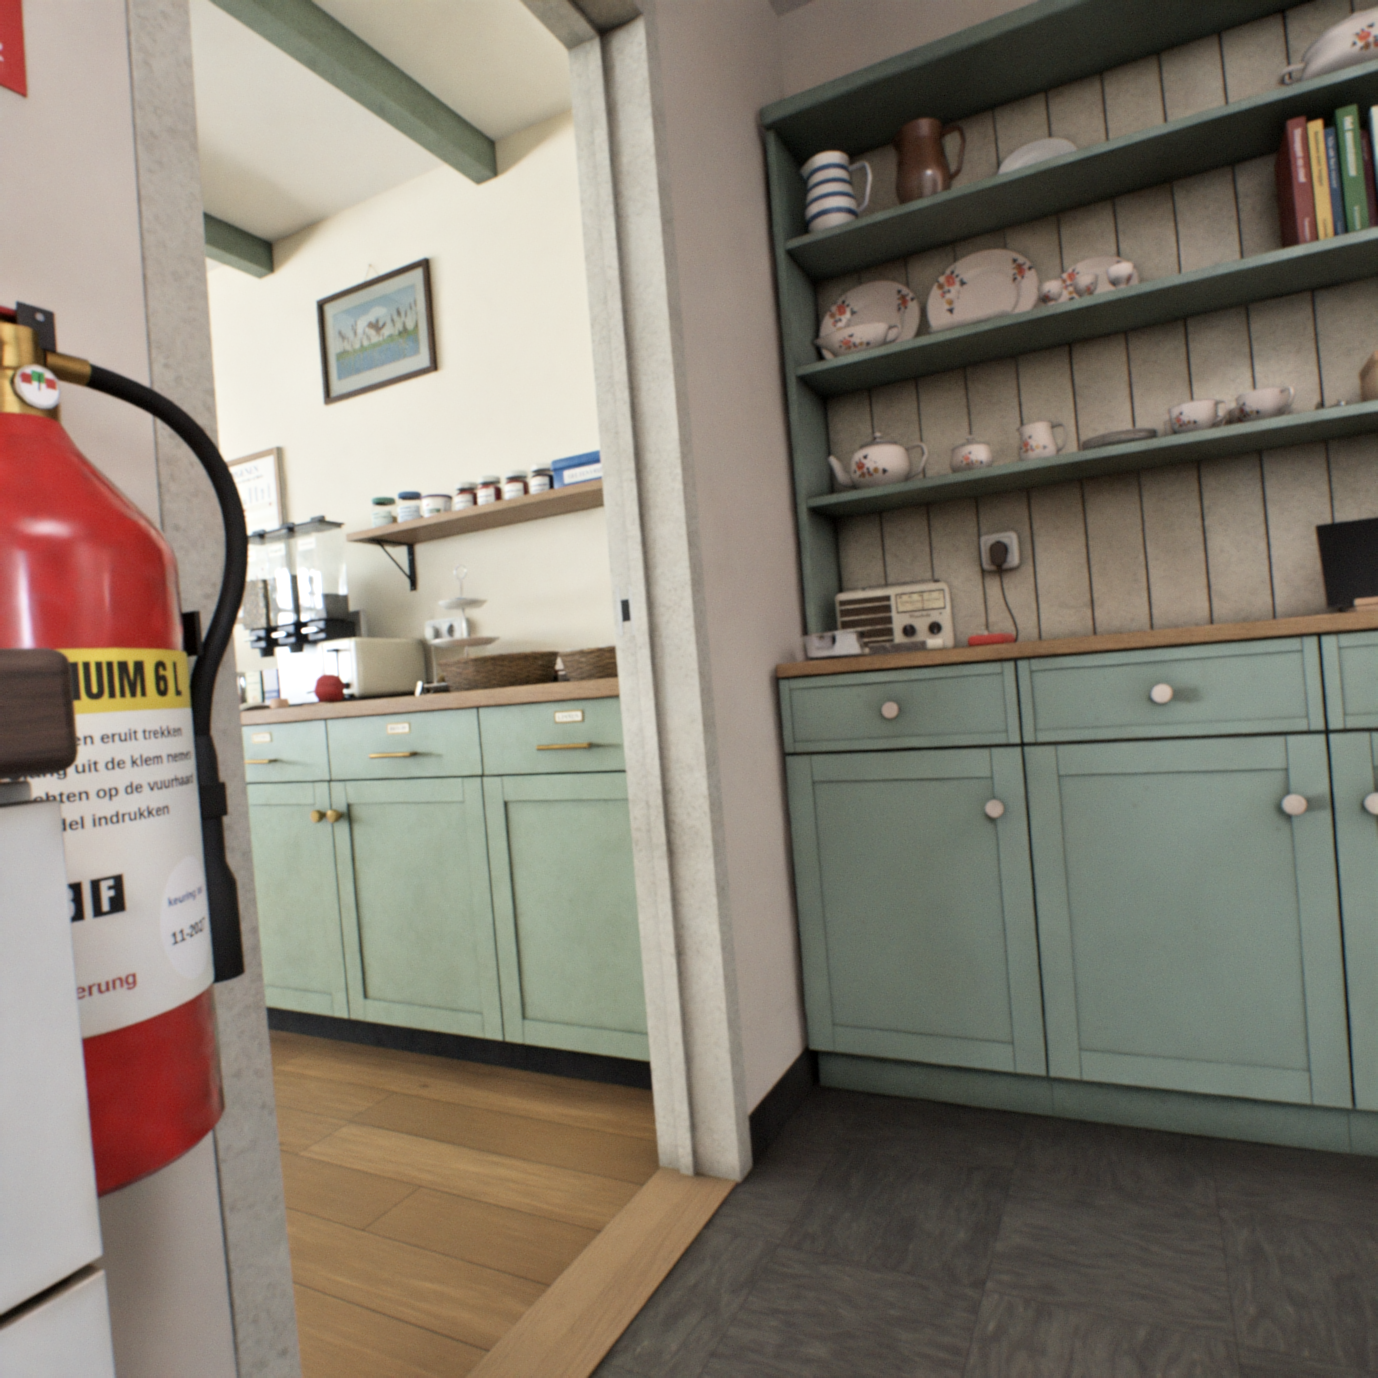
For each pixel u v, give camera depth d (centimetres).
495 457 268.7
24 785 27.7
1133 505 189.2
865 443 215.1
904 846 172.3
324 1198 158.7
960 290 202.5
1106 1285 120.2
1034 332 185.0
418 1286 132.3
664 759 157.0
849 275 215.3
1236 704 146.1
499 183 264.4
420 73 232.5
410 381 283.1
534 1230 144.3
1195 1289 117.8
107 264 67.9
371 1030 230.0
